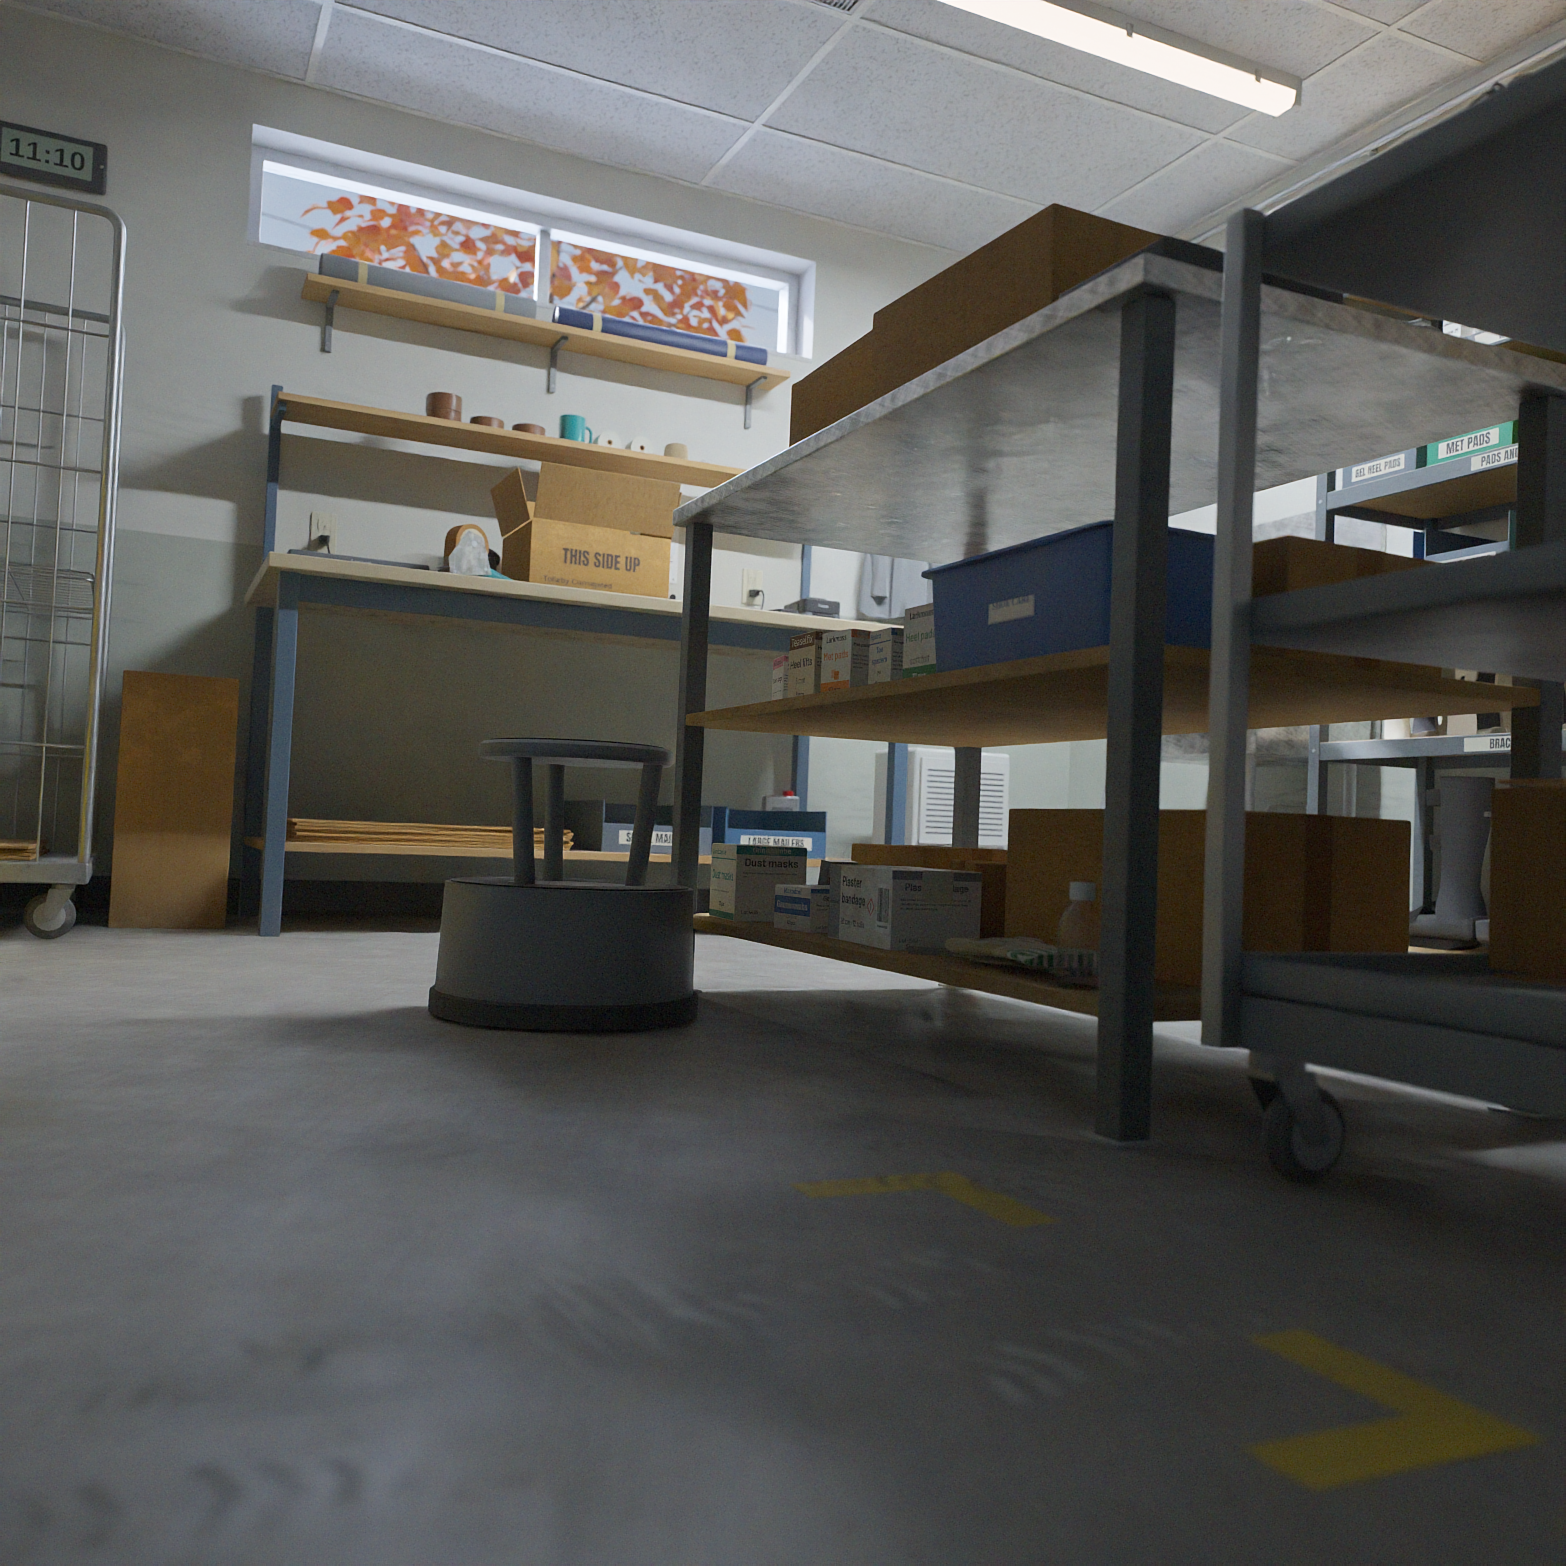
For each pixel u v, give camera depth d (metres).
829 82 3.866
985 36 3.619
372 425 3.897
